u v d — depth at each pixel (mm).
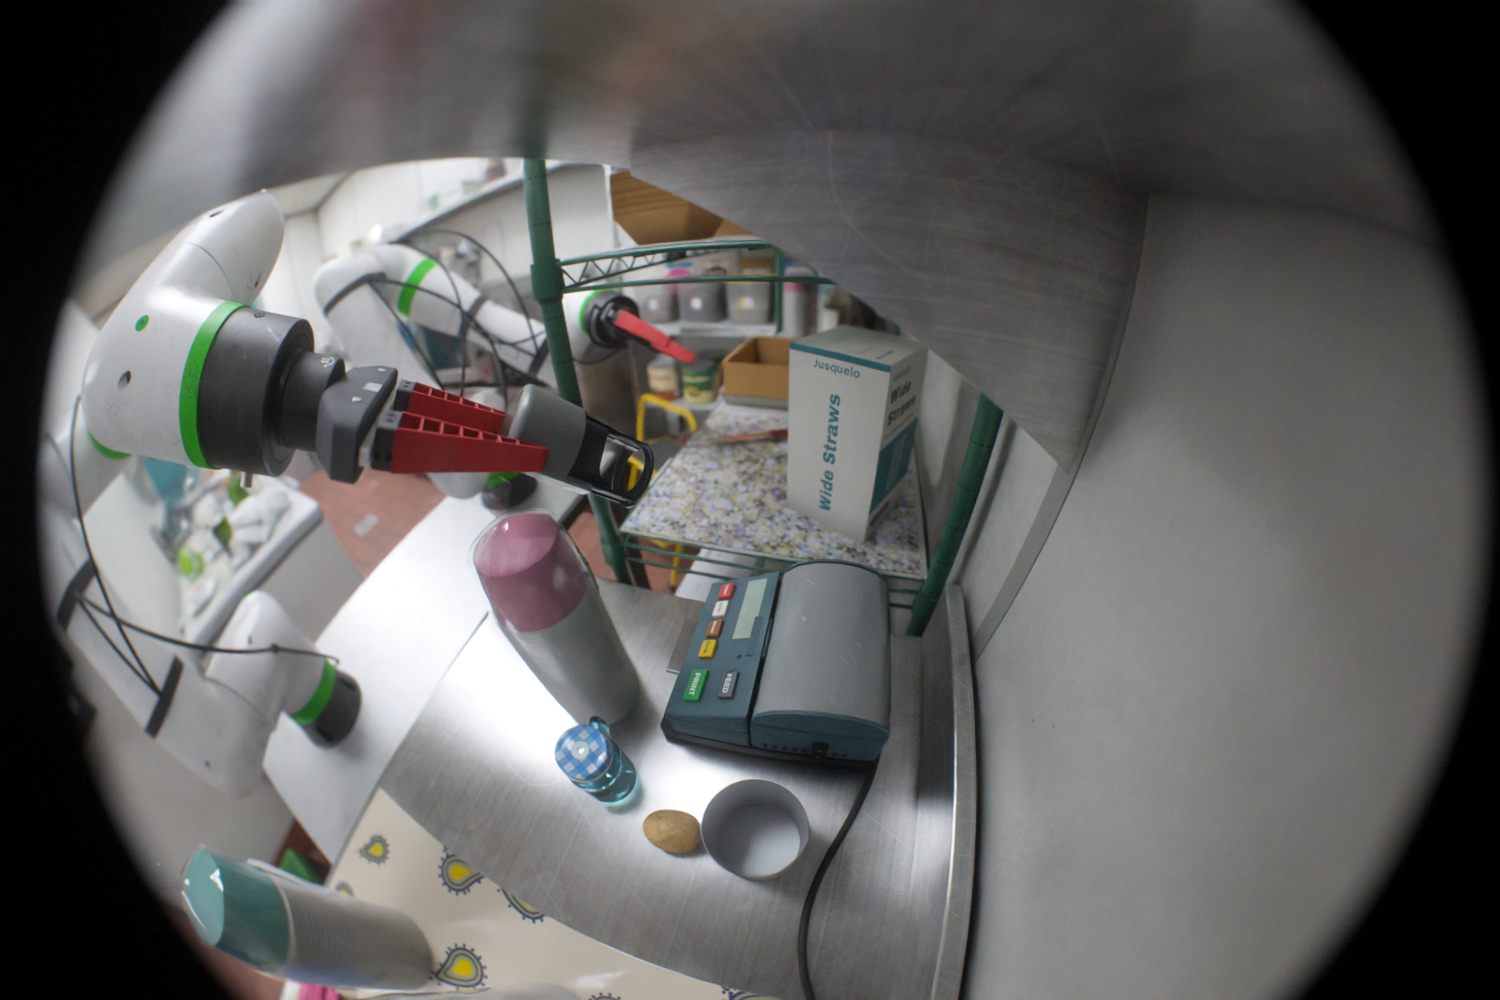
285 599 635
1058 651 199
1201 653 87
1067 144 90
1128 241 127
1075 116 64
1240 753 52
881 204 158
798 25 50
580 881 238
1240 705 61
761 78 83
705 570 834
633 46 54
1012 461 326
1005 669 269
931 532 639
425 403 223
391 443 159
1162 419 129
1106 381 177
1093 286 148
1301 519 50
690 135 147
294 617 662
